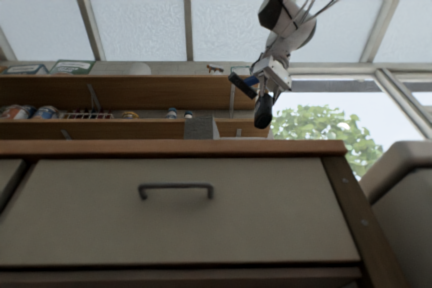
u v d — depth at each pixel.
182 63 1.600
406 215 0.370
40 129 0.934
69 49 1.644
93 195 0.371
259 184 0.388
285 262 0.314
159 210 0.356
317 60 1.724
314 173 0.404
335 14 1.534
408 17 1.553
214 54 1.683
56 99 1.209
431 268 0.329
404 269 0.374
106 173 0.399
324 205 0.364
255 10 1.525
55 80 1.125
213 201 0.367
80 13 1.431
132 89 1.171
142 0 1.466
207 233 0.333
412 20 1.565
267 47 0.761
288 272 0.319
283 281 0.333
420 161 0.366
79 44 1.624
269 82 0.737
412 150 0.375
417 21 1.570
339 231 0.337
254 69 0.737
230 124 0.930
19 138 0.972
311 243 0.326
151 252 0.316
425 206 0.338
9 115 0.962
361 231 0.338
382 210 0.420
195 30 1.581
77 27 1.556
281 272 0.319
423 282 0.341
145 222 0.343
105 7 1.486
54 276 0.313
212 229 0.337
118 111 1.265
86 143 0.427
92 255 0.312
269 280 0.327
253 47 1.657
